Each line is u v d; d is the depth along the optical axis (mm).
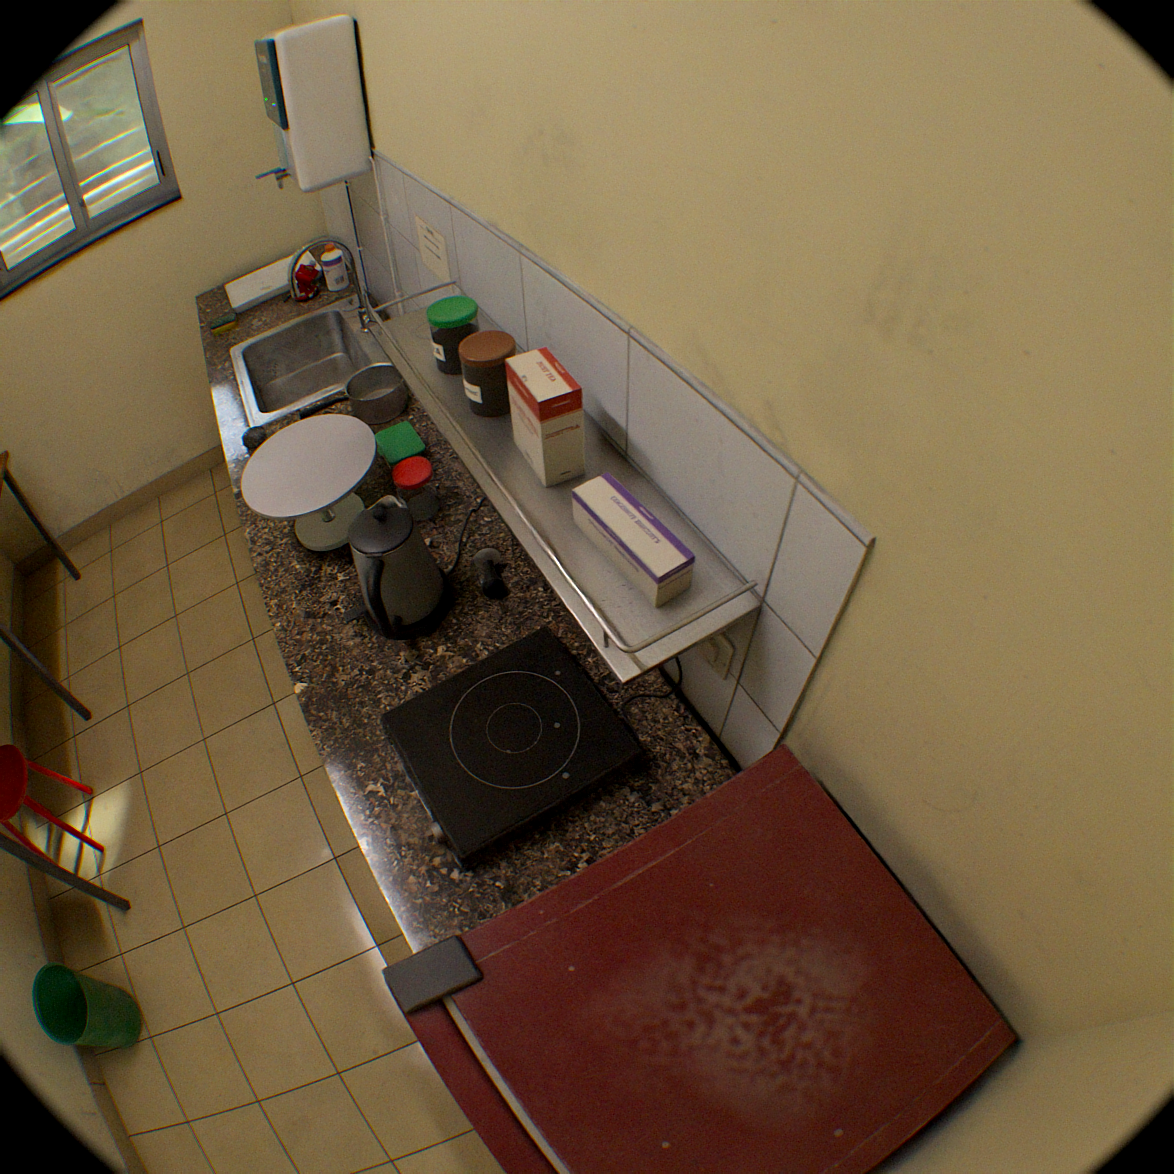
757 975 664
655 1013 642
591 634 804
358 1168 1238
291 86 1132
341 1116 1336
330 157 1335
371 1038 1496
